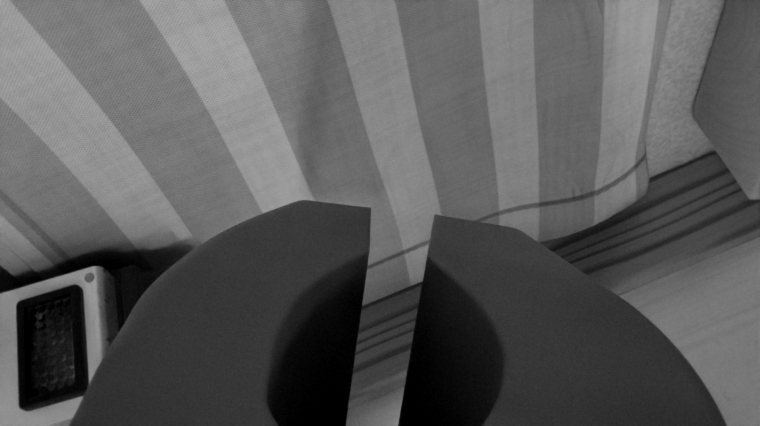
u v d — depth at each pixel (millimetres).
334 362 132
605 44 330
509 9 301
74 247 320
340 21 277
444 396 129
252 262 120
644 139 403
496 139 365
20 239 305
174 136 293
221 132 300
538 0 303
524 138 371
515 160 383
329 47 285
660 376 105
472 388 119
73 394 289
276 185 336
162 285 110
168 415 88
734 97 366
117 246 329
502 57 322
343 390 140
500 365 106
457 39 304
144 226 326
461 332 122
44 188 288
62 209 300
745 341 423
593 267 433
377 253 407
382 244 402
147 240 333
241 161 316
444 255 133
